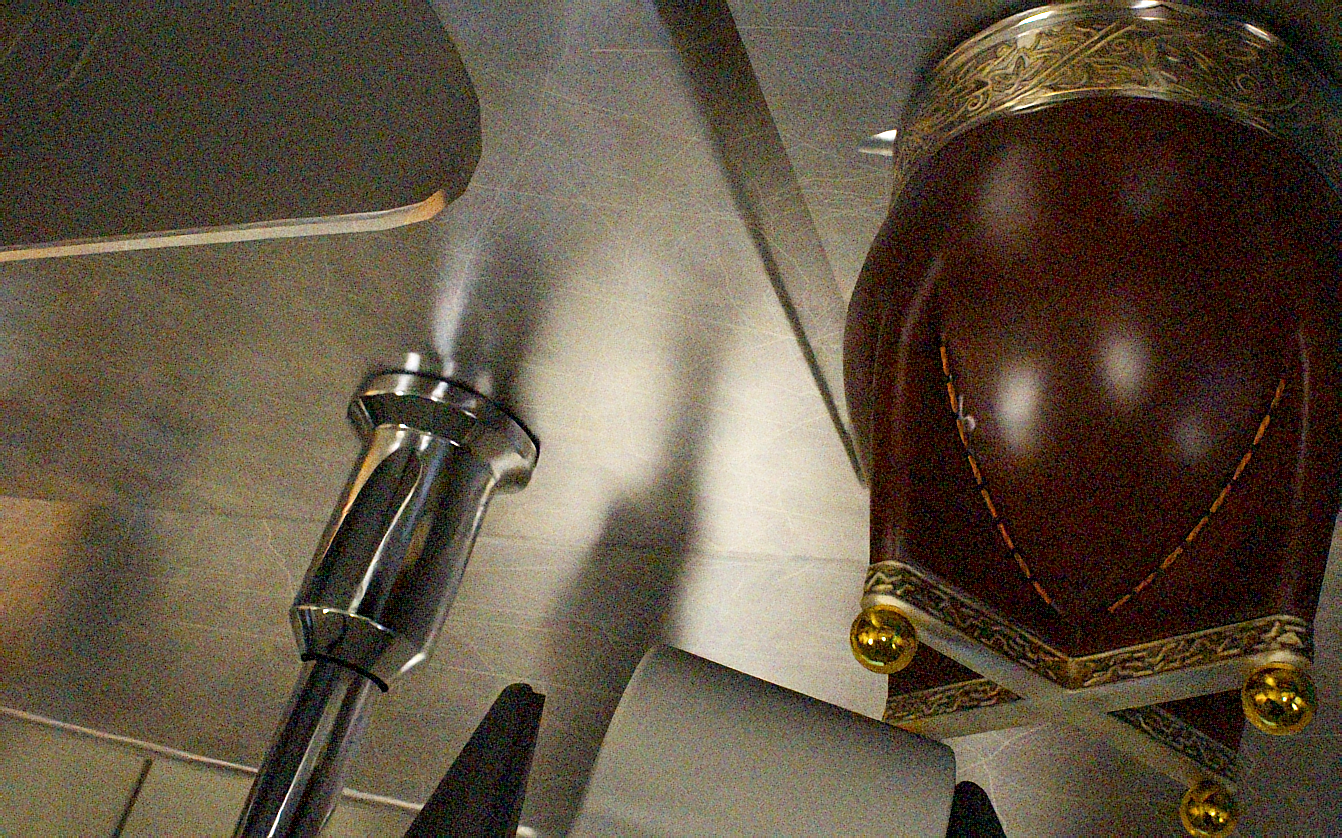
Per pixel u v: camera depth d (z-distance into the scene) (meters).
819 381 0.295
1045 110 0.181
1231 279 0.157
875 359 0.175
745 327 0.284
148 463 0.465
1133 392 0.156
